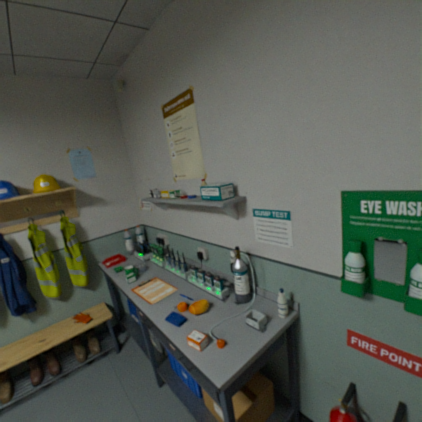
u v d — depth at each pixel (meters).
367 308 0.904
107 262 2.325
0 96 1.791
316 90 0.855
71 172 2.176
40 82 1.959
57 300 2.163
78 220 2.244
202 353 1.008
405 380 0.840
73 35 1.487
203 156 1.491
